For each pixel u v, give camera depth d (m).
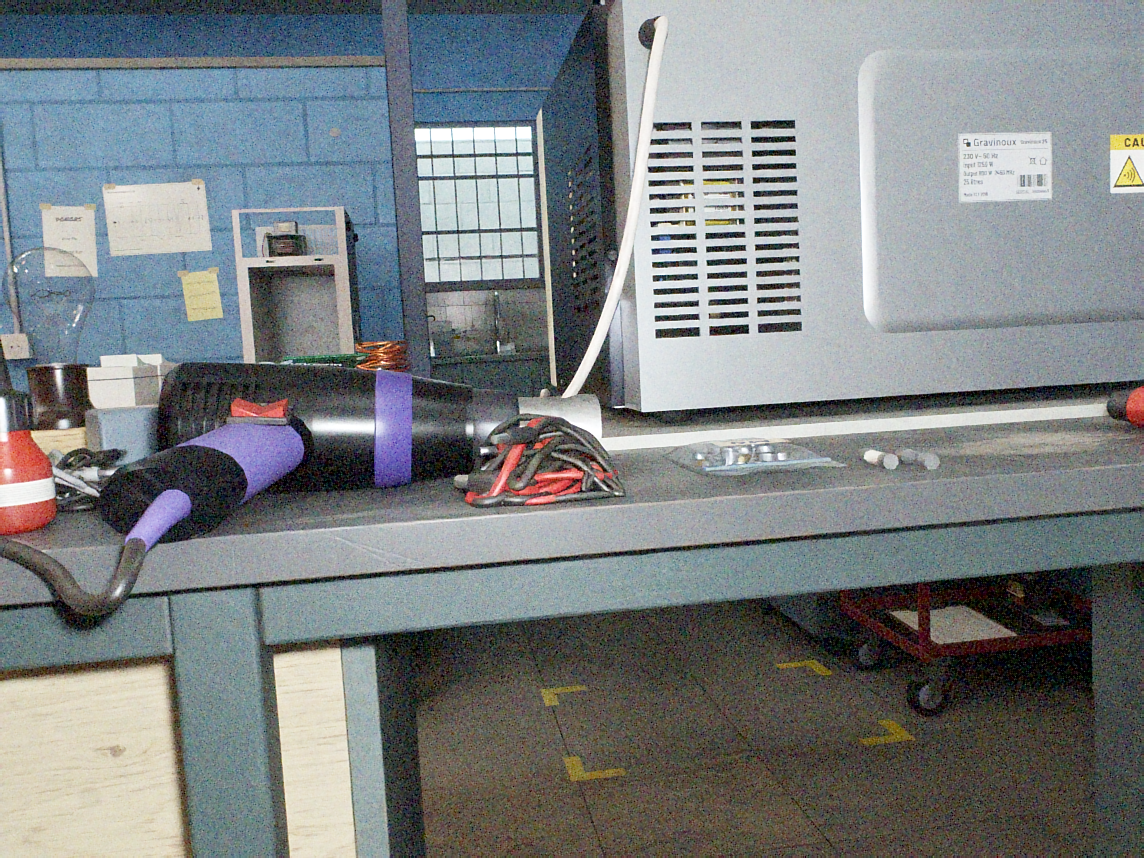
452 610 0.421
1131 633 1.138
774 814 1.845
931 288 0.661
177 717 0.502
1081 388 0.795
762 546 0.441
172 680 0.500
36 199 2.901
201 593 0.399
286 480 0.457
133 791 0.501
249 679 0.404
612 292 0.575
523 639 3.030
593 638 3.003
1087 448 0.490
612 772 2.060
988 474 0.423
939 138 0.653
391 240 3.071
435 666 2.817
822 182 0.645
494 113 5.627
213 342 3.012
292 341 2.815
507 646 2.968
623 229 0.658
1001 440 0.541
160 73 2.927
